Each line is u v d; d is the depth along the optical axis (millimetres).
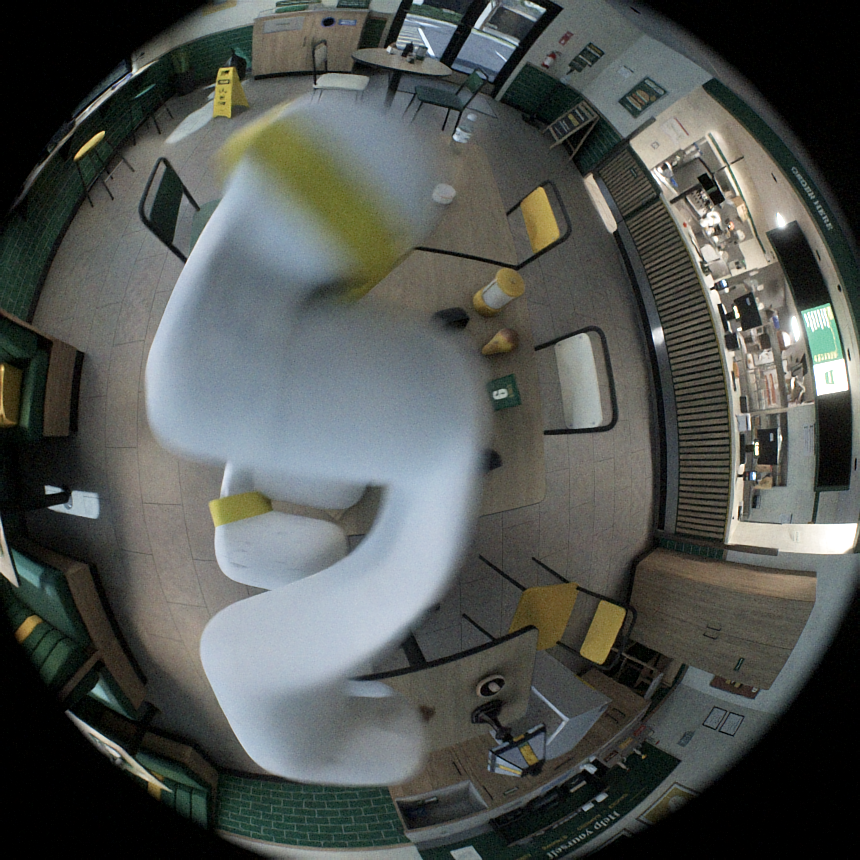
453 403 95
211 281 56
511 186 1931
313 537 261
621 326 2181
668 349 2054
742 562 1095
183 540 984
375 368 83
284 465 86
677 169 2102
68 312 685
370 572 120
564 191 2234
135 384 951
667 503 2085
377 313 94
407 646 982
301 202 54
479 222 796
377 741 95
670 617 1383
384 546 125
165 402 59
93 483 776
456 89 2029
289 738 62
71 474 693
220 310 60
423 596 96
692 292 1672
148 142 781
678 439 2013
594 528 1825
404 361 88
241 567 217
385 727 107
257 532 237
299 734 65
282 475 265
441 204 756
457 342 109
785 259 924
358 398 81
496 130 2063
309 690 70
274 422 73
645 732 707
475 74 1061
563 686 952
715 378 1577
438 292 715
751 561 1002
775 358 1602
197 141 1020
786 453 1639
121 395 910
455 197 779
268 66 1007
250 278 63
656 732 717
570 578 1717
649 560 1886
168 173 436
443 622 1382
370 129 52
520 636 708
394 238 70
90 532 711
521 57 1379
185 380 59
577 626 1731
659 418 2269
